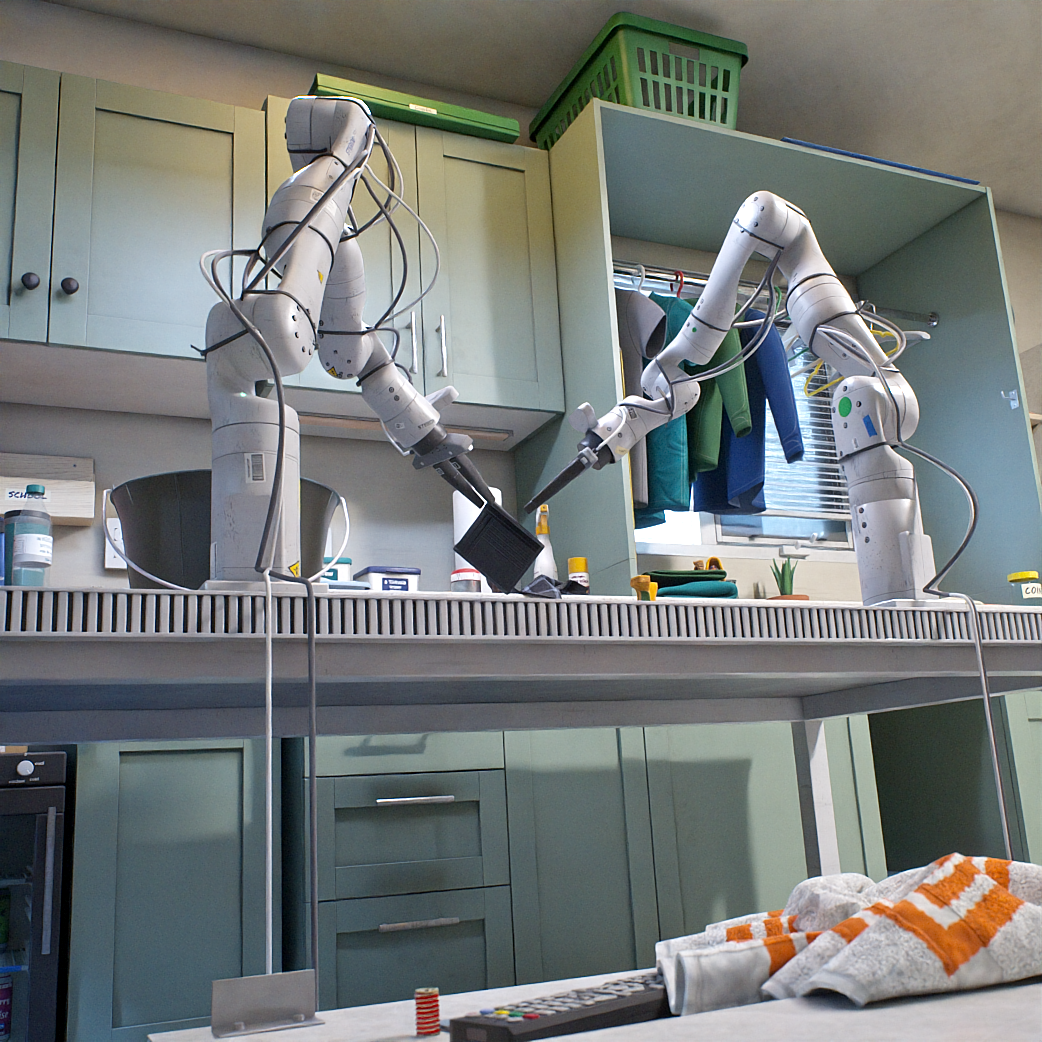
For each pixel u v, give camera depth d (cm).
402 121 285.6
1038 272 424.2
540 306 289.1
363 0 295.4
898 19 315.1
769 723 256.5
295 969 208.7
